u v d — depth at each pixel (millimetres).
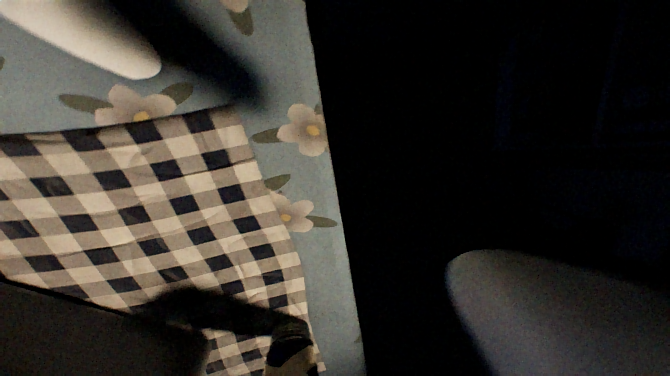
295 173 138
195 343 147
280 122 128
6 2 59
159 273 139
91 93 108
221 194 133
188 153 123
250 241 145
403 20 419
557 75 849
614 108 738
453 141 1137
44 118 107
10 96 102
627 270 945
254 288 155
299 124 131
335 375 197
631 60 697
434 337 1542
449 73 1032
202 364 138
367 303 1335
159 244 134
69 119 109
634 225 993
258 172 133
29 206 116
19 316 110
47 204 117
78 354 109
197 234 137
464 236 1333
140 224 129
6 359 95
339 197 1102
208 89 117
